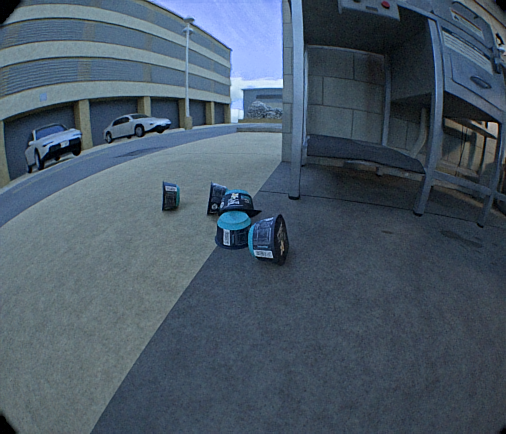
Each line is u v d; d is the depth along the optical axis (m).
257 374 0.212
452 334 0.199
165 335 0.256
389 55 0.737
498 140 0.347
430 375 0.154
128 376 0.180
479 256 0.365
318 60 0.967
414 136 1.003
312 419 0.149
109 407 0.126
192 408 0.161
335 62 0.944
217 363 0.225
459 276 0.319
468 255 0.381
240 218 0.473
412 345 0.213
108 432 0.090
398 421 0.113
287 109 1.178
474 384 0.091
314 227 0.554
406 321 0.257
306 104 1.043
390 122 1.022
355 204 0.705
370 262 0.410
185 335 0.261
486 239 0.440
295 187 0.711
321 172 1.116
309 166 1.246
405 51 0.557
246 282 0.371
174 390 0.179
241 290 0.352
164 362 0.215
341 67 0.950
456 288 0.290
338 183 0.935
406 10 0.272
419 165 0.538
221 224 0.463
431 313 0.256
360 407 0.151
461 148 0.860
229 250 0.461
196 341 0.254
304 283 0.366
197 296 0.335
